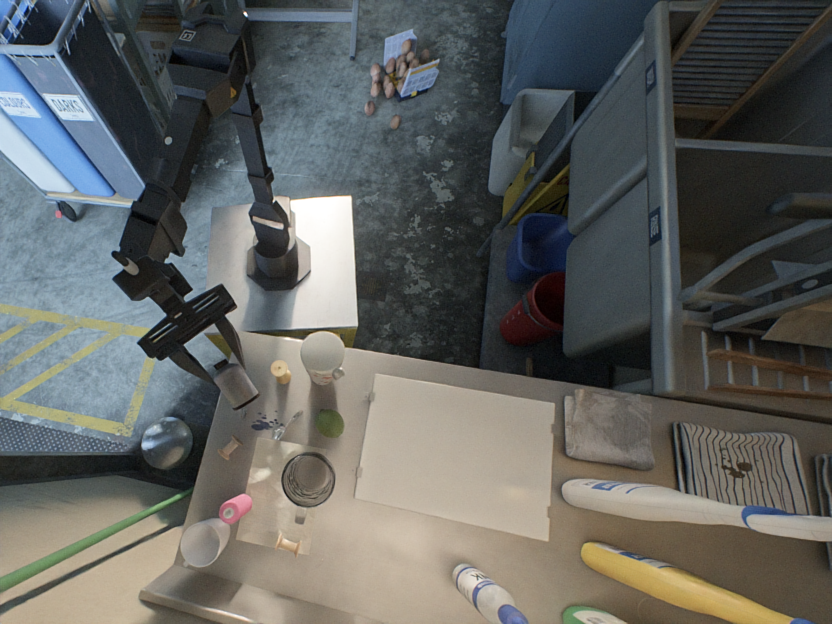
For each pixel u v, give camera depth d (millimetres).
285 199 750
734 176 662
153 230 336
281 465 571
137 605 447
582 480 499
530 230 1296
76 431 1572
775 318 486
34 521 668
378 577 516
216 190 1840
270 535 545
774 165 629
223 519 468
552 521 511
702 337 545
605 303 725
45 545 570
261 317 744
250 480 570
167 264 335
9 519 651
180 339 375
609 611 476
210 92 332
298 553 535
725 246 817
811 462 497
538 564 499
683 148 630
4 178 2020
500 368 1246
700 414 527
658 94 664
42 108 1213
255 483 568
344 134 1847
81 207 1905
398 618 500
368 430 560
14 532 597
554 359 1234
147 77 1406
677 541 489
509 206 1474
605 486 445
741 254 438
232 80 335
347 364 604
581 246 843
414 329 1531
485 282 1553
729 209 730
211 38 331
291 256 704
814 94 709
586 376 1208
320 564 528
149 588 458
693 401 539
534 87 1576
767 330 511
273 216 602
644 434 508
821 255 649
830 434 503
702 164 653
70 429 1577
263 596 504
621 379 1181
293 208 807
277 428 574
